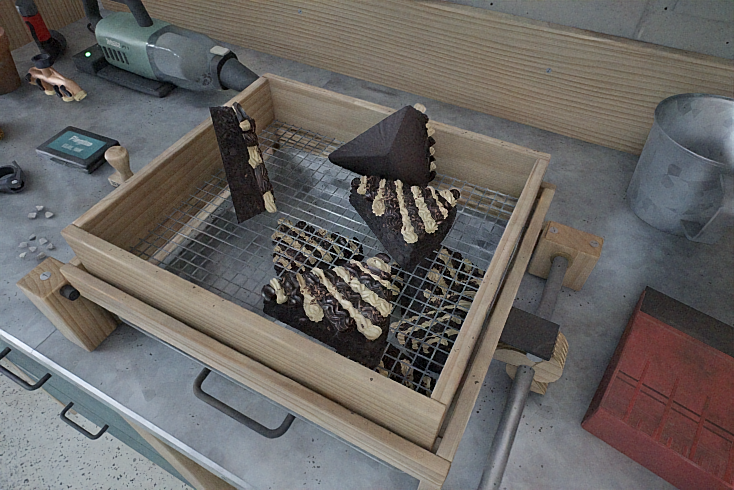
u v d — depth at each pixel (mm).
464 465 436
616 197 674
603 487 424
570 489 422
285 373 369
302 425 460
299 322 391
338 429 356
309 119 578
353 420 338
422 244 433
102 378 492
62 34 1008
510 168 488
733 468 431
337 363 318
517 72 739
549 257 547
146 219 467
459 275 511
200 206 531
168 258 537
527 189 434
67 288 444
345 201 664
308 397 349
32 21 860
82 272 426
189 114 811
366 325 356
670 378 488
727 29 600
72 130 751
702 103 619
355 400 337
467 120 800
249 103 547
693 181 555
